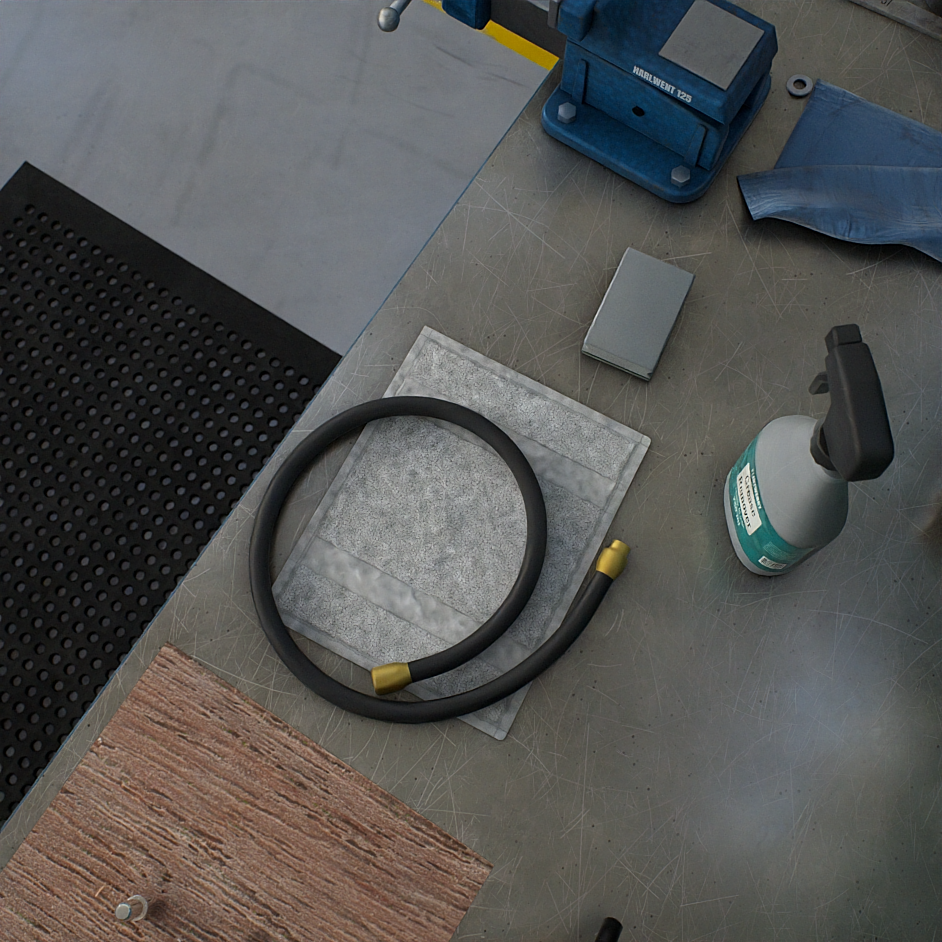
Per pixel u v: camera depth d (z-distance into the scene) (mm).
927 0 1099
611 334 974
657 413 981
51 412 1921
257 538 930
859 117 1065
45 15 2162
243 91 2115
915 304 1012
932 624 929
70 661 1802
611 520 950
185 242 2025
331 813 885
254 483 962
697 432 977
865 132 1060
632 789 891
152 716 906
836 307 1011
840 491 777
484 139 2087
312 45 2144
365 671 917
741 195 1043
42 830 881
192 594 935
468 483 958
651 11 966
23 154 2075
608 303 983
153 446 1905
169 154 2076
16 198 2042
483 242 1028
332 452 970
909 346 1000
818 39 1091
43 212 2030
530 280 1017
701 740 902
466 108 2105
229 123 2095
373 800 888
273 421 1928
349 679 915
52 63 2131
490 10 1049
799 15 1099
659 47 957
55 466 1894
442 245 1027
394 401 961
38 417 1920
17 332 1964
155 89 2115
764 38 960
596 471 962
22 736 1777
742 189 1039
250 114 2100
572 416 976
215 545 947
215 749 899
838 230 1011
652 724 906
